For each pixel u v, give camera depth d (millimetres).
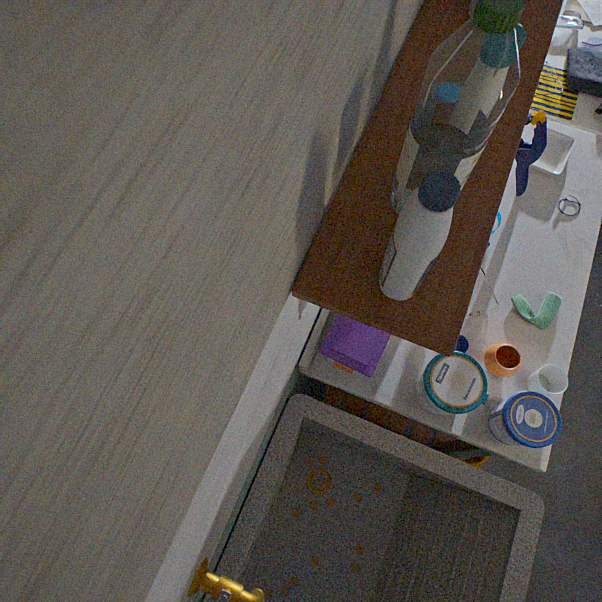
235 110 238
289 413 1021
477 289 1073
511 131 643
